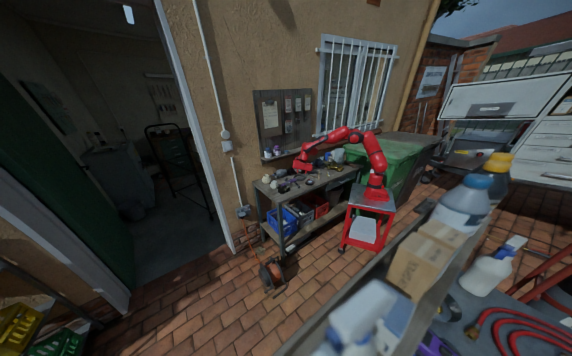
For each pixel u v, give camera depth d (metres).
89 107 3.251
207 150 1.335
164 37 1.033
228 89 1.255
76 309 1.246
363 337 0.210
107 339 1.346
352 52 1.766
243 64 1.249
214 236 2.219
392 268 0.379
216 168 1.433
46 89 2.169
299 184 1.586
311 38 1.474
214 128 1.302
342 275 1.670
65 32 2.871
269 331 1.309
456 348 0.561
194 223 2.469
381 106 2.503
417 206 2.516
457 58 3.331
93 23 2.789
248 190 1.712
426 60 2.713
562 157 1.572
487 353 0.554
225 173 1.497
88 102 3.223
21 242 0.994
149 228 2.423
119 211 2.668
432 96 3.390
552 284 0.849
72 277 1.177
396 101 2.689
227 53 1.169
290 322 1.352
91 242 1.336
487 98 1.682
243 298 1.528
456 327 0.605
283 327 1.326
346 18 1.599
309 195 2.166
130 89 3.440
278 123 1.549
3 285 1.031
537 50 1.910
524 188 2.881
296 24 1.359
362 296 0.194
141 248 2.106
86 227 1.326
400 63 2.354
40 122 1.503
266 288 1.593
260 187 1.570
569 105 1.554
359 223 1.846
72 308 1.231
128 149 2.586
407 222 2.282
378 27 1.869
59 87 2.601
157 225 2.472
